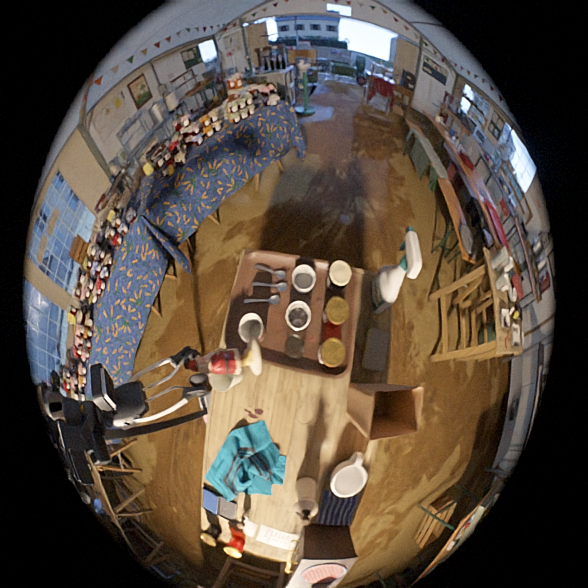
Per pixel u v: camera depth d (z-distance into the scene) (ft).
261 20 4.970
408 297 4.225
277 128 4.203
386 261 4.608
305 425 1.506
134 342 3.542
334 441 1.424
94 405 0.353
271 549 0.927
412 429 0.864
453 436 2.637
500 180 2.516
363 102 8.678
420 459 2.741
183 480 3.078
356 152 6.268
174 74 5.422
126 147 5.049
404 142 6.699
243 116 3.406
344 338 1.711
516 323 1.149
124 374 3.150
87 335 1.863
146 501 2.393
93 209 4.085
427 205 5.163
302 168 6.051
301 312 1.819
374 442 1.357
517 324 1.126
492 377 2.704
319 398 1.577
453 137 3.380
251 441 1.438
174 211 3.634
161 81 4.781
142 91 3.811
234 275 4.898
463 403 2.899
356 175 5.763
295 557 0.729
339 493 1.061
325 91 9.539
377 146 6.446
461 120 4.661
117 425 0.429
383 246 4.760
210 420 1.571
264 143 4.336
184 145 3.125
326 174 5.851
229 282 4.848
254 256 2.057
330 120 7.414
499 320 1.368
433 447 2.752
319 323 1.791
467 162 2.572
